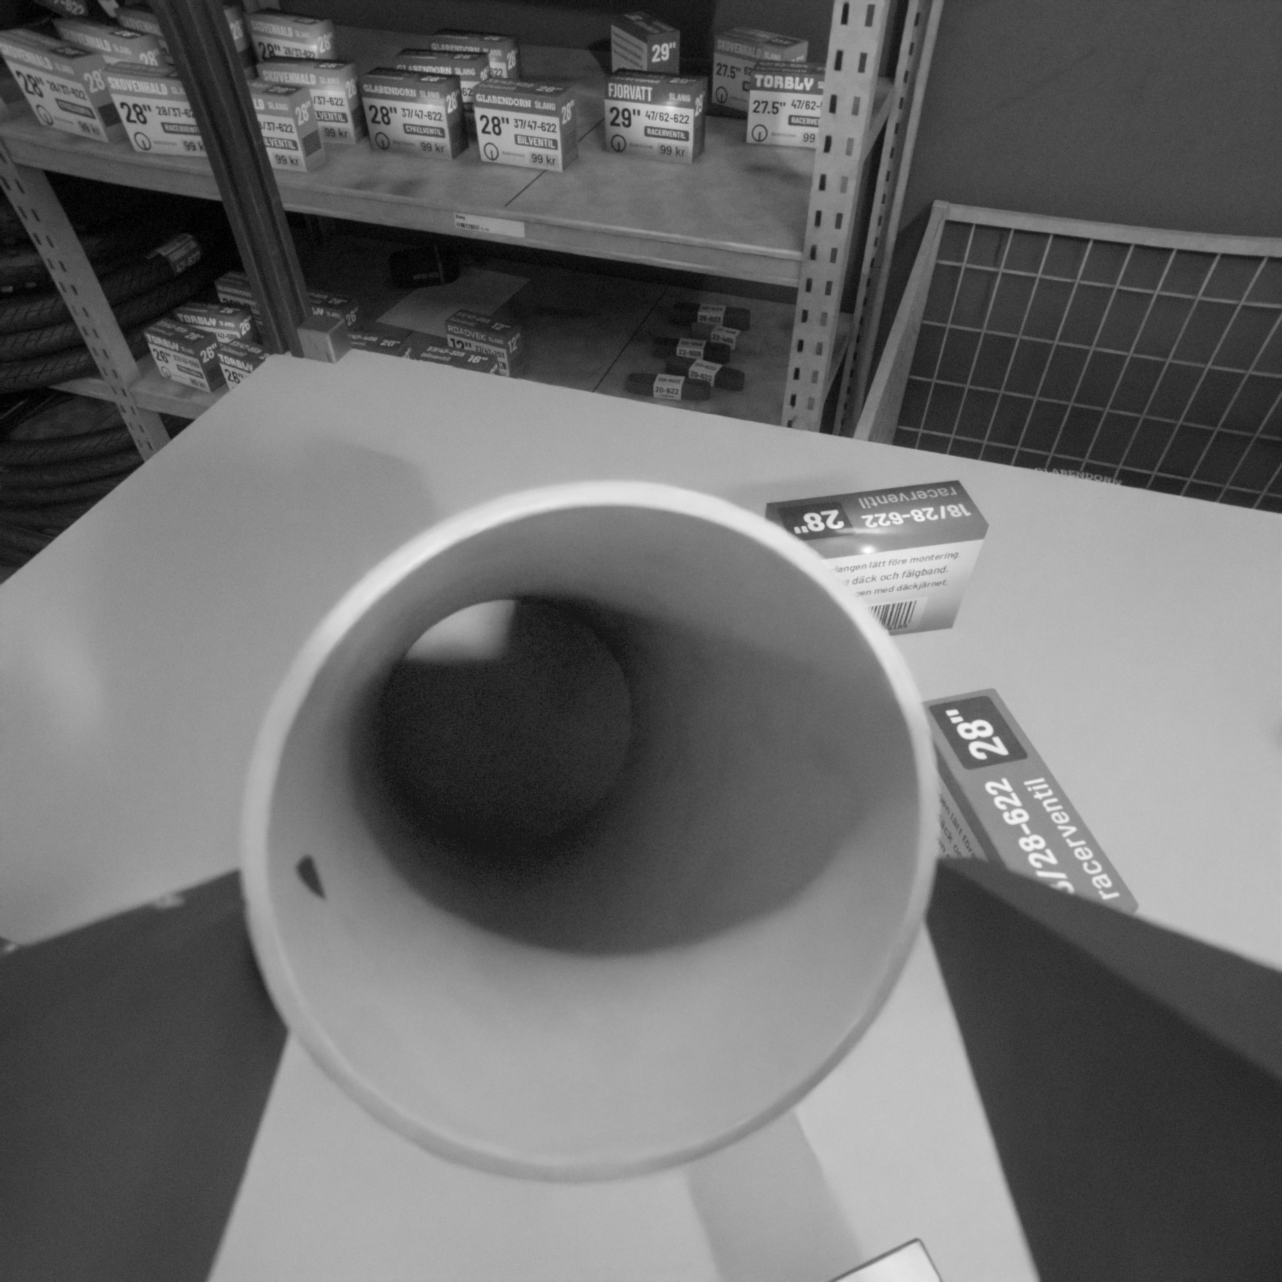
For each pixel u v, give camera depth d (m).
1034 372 1.508
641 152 1.077
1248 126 1.200
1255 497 1.527
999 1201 0.334
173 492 0.628
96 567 0.577
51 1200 0.064
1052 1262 0.084
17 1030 0.061
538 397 0.706
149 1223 0.076
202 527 0.602
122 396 1.418
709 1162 0.344
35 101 1.137
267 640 0.532
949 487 0.496
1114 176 1.277
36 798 0.459
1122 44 1.182
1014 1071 0.092
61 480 1.520
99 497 1.567
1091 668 0.510
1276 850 0.431
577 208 0.981
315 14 1.503
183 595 0.558
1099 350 1.421
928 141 1.325
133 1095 0.073
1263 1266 0.059
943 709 0.391
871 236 1.403
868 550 0.473
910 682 0.112
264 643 0.530
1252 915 0.409
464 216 1.003
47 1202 0.063
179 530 0.600
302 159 1.050
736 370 1.378
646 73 1.048
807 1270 0.320
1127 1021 0.071
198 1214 0.084
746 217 0.960
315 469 0.645
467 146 1.106
